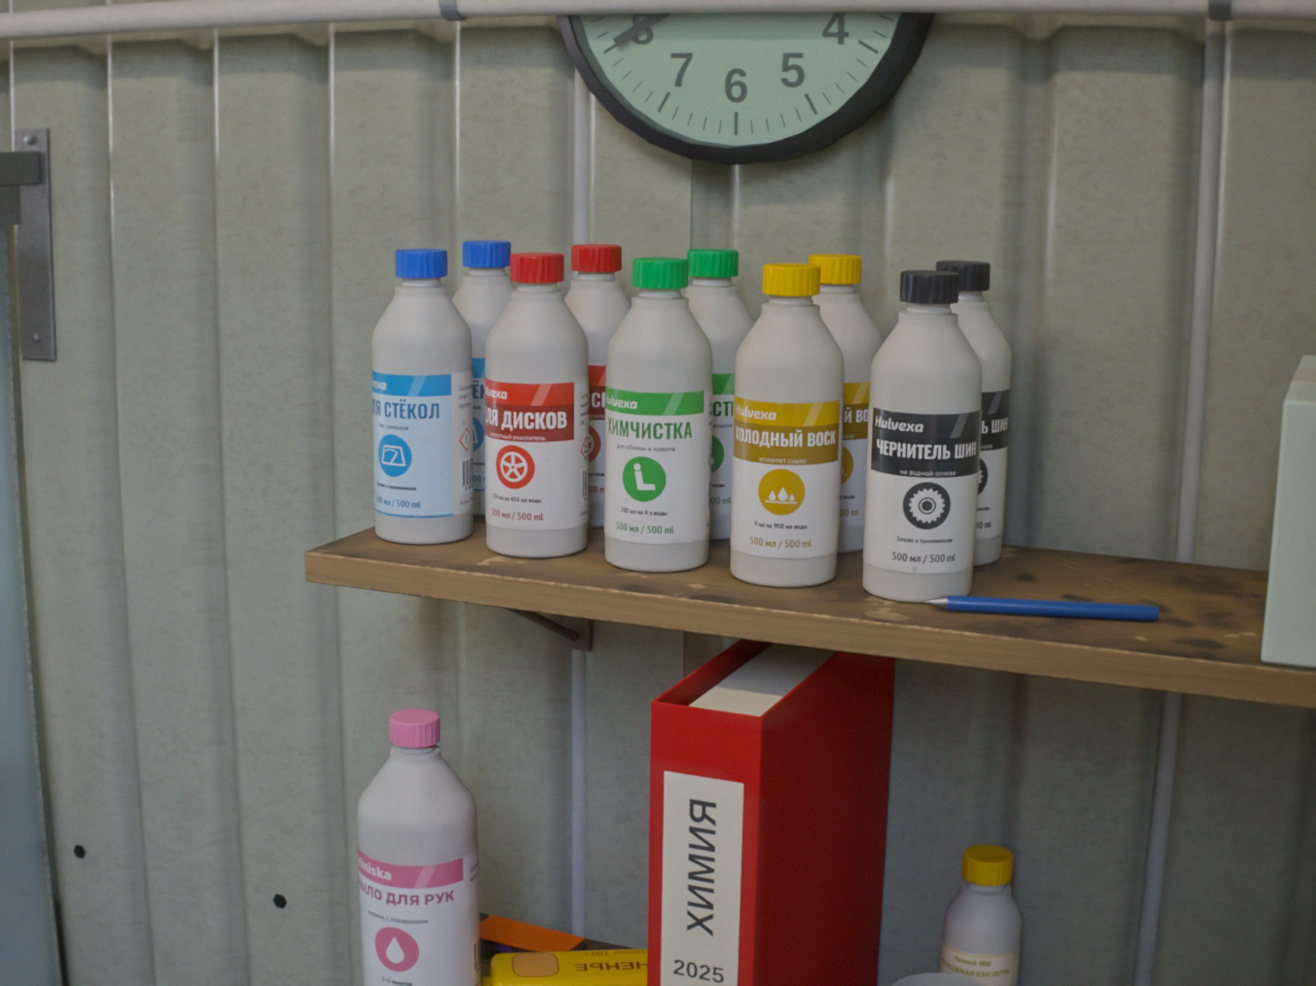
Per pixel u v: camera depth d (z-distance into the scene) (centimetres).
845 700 120.0
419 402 121.0
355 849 155.6
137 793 166.5
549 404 117.6
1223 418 118.6
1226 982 126.1
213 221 149.9
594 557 120.7
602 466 127.9
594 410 126.9
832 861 121.3
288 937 160.9
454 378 121.7
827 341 111.1
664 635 139.0
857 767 124.5
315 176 145.0
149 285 152.6
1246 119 114.0
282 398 149.2
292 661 154.2
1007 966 125.3
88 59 151.6
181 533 156.4
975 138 121.7
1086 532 124.1
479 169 137.5
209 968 165.8
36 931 172.0
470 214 138.6
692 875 108.5
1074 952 130.5
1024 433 125.7
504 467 119.0
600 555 121.2
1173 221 117.6
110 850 167.9
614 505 116.7
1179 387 120.5
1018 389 125.3
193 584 157.0
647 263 113.7
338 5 133.7
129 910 169.4
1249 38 112.8
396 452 122.1
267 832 159.3
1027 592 112.6
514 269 117.9
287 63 142.6
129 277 153.3
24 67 153.7
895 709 132.6
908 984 136.6
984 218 122.6
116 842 167.6
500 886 150.1
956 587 109.8
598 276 126.9
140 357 154.5
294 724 155.5
